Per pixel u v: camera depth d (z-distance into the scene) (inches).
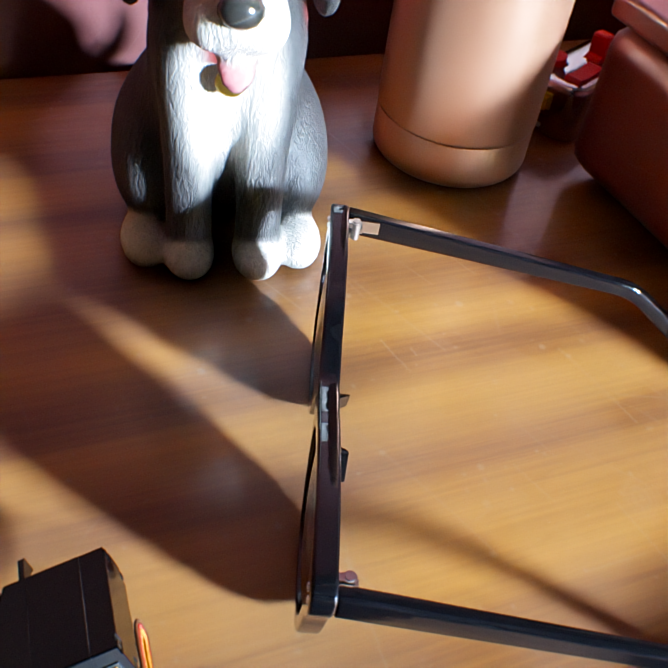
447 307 13.04
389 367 12.01
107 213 13.68
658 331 13.22
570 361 12.52
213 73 11.12
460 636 7.76
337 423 9.01
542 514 10.55
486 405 11.72
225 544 9.75
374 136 15.78
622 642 7.91
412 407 11.54
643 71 13.80
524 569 9.98
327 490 8.15
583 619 9.61
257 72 11.18
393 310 12.85
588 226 14.97
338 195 14.75
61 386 11.09
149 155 12.27
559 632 7.79
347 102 16.99
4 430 10.50
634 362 12.67
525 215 14.98
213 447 10.69
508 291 13.48
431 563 9.89
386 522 10.21
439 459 10.97
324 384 9.60
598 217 15.20
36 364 11.30
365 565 9.77
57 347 11.55
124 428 10.73
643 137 14.05
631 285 12.05
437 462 10.93
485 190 15.38
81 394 11.04
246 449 10.73
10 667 7.71
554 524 10.47
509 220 14.82
